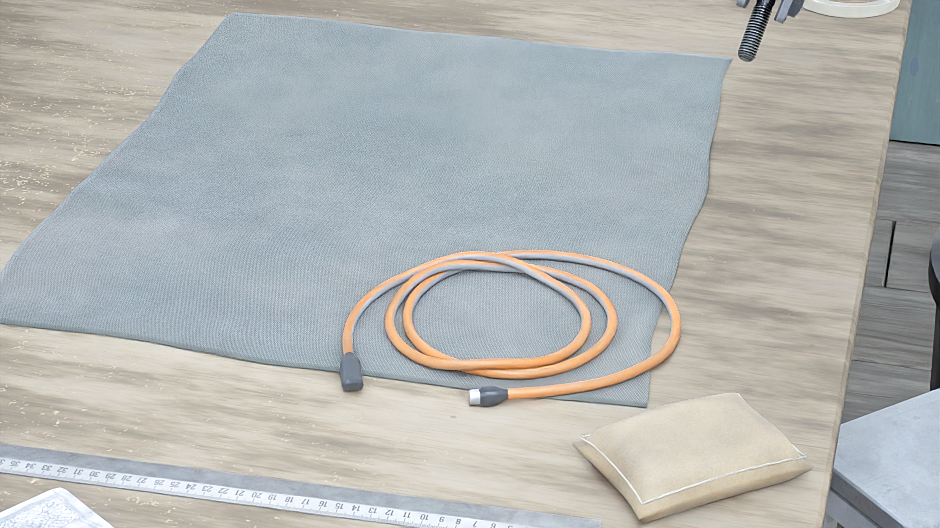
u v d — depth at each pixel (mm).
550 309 1284
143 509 1091
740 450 1092
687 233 1376
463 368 1203
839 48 1676
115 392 1197
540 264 1337
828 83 1611
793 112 1560
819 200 1424
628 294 1300
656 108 1564
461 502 1095
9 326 1267
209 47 1675
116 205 1412
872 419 1282
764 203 1420
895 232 3014
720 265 1338
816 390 1199
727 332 1260
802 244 1365
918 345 2719
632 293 1301
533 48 1673
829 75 1625
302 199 1424
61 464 1128
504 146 1501
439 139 1514
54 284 1312
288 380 1209
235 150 1495
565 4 1767
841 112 1560
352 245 1361
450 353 1235
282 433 1157
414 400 1189
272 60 1652
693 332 1260
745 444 1096
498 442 1149
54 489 1100
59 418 1172
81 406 1183
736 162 1480
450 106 1568
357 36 1696
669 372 1217
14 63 1648
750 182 1450
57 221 1393
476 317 1275
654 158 1483
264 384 1205
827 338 1253
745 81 1614
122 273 1326
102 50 1673
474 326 1265
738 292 1305
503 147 1500
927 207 3087
